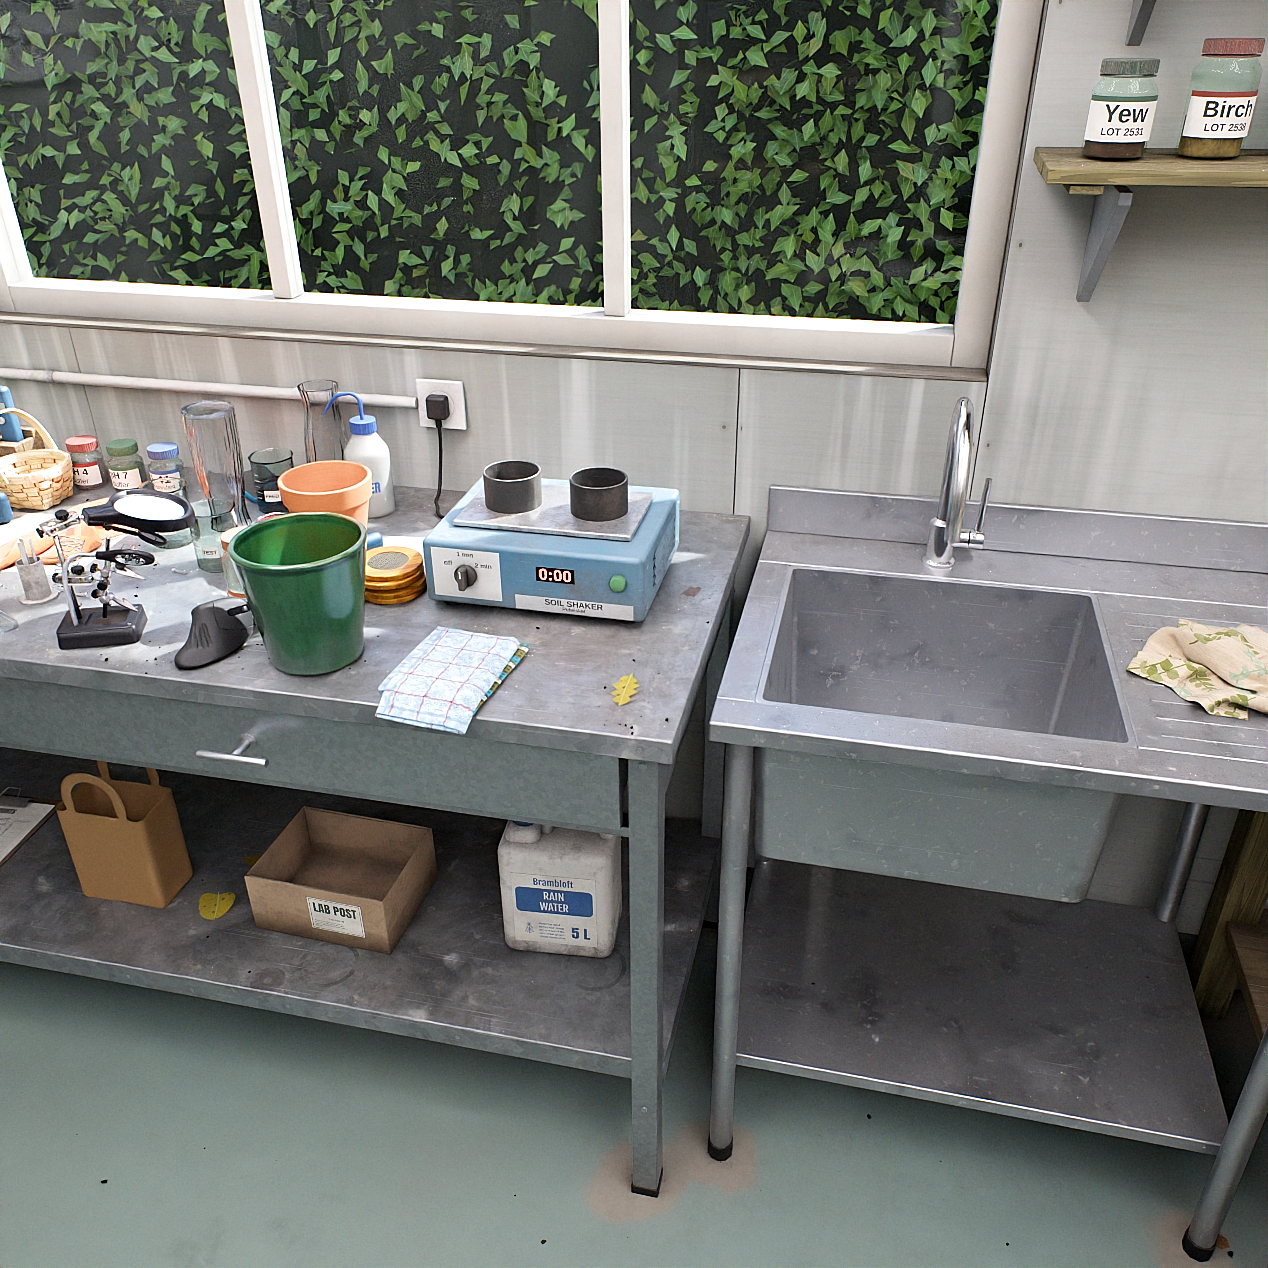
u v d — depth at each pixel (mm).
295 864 2074
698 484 1892
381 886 2054
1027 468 1753
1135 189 1535
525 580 1549
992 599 1718
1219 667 1443
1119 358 1645
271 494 1883
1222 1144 1598
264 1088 1968
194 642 1475
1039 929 2013
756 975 1922
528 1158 1845
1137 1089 1721
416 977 1871
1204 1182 1805
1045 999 1873
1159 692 1442
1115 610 1634
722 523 1863
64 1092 1966
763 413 1806
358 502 1693
